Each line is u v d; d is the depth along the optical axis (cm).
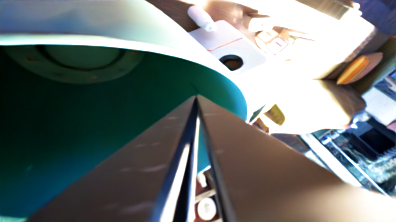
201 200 229.4
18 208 21.0
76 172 26.7
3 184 21.3
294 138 349.4
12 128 25.0
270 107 117.0
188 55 9.7
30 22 6.6
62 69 30.5
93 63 31.1
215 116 5.7
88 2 10.1
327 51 110.8
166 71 33.9
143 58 35.5
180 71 31.3
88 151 29.2
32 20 6.7
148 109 34.5
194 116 7.1
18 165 23.4
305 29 53.9
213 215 225.4
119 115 34.2
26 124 26.5
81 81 33.6
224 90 21.5
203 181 234.6
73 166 27.0
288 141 334.5
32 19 6.8
